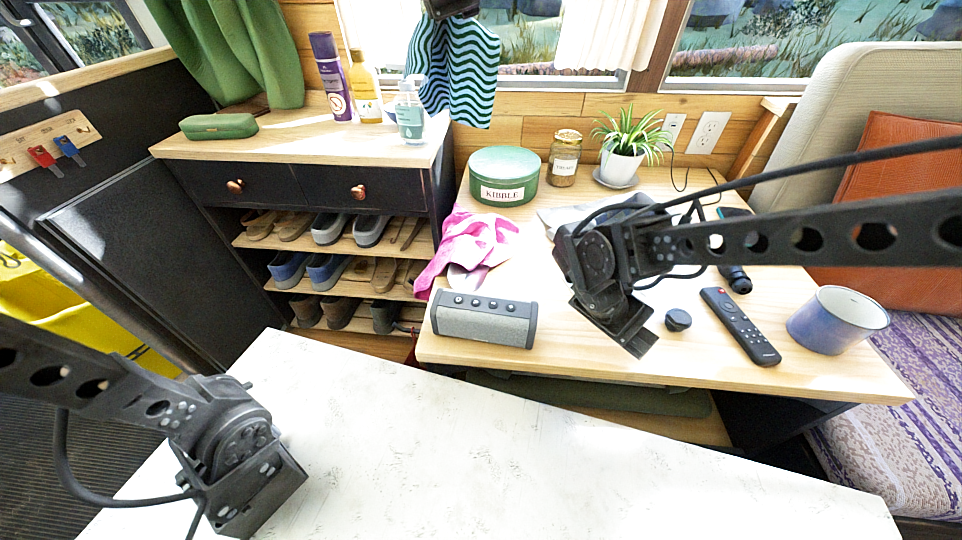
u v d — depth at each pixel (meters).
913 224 0.147
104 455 0.978
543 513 0.414
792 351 0.519
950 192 0.142
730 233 0.227
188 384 0.329
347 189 0.781
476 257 0.651
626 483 0.436
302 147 0.738
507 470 0.449
